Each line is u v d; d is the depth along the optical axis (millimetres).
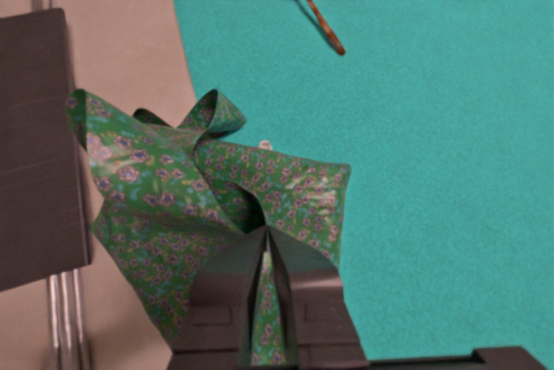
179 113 264
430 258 230
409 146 262
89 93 122
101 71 274
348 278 221
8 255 193
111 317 207
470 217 243
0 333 200
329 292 64
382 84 283
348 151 257
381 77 286
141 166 118
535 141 271
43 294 209
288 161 206
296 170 201
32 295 209
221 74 276
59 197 208
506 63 300
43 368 195
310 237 196
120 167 113
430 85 286
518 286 227
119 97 266
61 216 203
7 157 215
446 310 218
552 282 229
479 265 230
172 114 263
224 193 143
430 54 299
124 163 114
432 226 239
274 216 201
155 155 126
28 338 200
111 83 270
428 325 214
